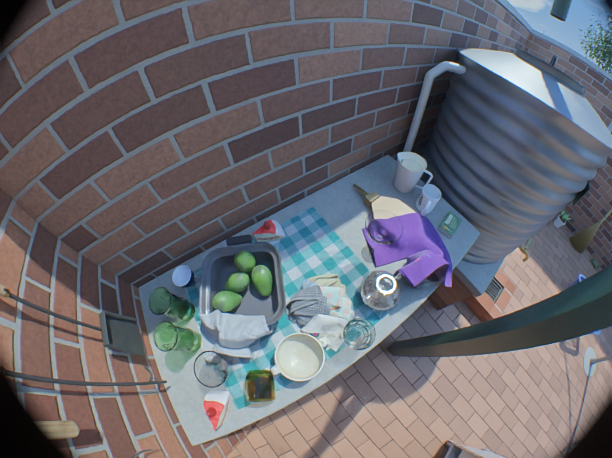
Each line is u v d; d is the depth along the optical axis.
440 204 0.838
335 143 0.767
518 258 1.519
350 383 1.084
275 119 0.554
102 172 0.342
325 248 0.731
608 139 0.285
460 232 0.748
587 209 1.341
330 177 0.897
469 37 0.740
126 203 0.428
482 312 1.198
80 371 0.201
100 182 0.350
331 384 1.085
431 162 1.027
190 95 0.378
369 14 0.452
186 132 0.428
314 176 0.829
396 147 1.058
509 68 0.472
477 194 0.761
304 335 0.513
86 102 0.239
